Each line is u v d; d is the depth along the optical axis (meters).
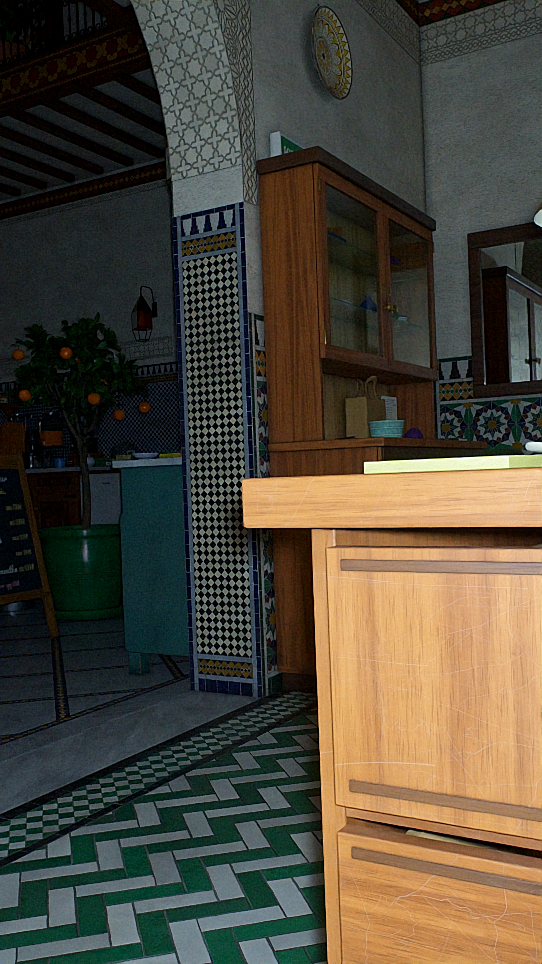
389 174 4.244
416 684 0.596
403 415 4.094
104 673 3.622
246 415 3.126
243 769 2.361
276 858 1.803
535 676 0.556
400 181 4.359
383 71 4.219
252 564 3.127
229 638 3.183
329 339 3.114
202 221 3.202
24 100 6.096
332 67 3.714
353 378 3.771
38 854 1.868
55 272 7.844
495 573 0.566
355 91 3.943
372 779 0.614
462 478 0.551
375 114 4.123
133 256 7.402
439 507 0.559
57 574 5.074
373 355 3.429
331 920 0.655
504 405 4.459
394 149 4.306
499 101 4.441
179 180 3.252
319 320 3.091
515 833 0.565
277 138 3.266
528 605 0.557
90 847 1.893
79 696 3.247
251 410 3.115
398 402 4.104
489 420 4.499
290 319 3.147
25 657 4.030
